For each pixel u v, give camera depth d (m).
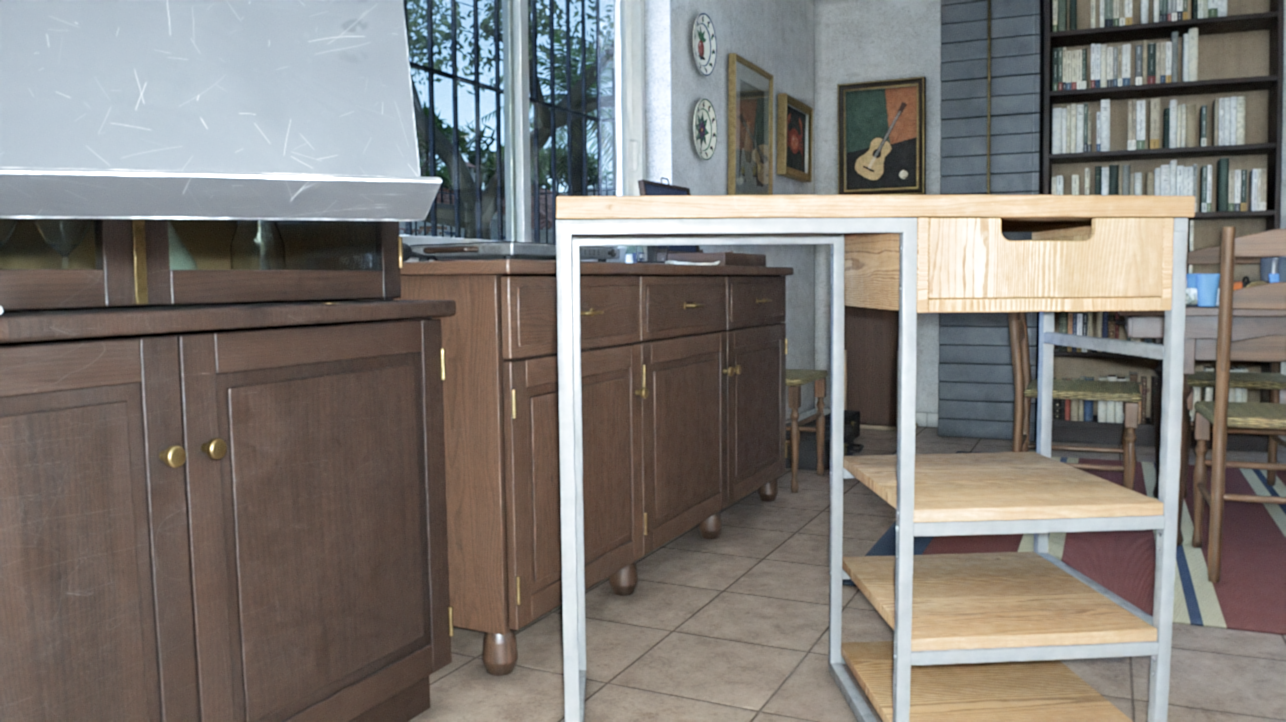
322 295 1.703
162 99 0.450
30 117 0.425
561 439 1.551
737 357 3.260
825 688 2.022
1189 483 3.933
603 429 2.412
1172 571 1.610
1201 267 4.934
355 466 1.676
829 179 5.761
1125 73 4.787
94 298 1.312
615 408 2.467
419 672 1.843
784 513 3.564
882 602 1.791
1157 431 3.661
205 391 1.388
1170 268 1.569
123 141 0.438
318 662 1.603
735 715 1.901
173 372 1.339
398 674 1.787
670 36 3.885
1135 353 1.691
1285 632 2.253
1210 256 3.929
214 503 1.406
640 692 2.015
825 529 3.326
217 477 1.411
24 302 1.223
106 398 1.254
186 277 1.447
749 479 3.396
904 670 1.604
